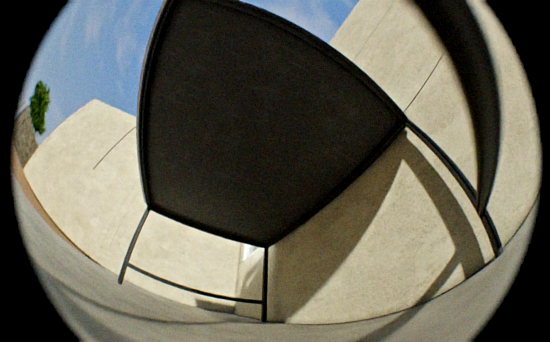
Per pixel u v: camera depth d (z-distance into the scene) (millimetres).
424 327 98
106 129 2570
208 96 663
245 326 634
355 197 950
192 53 530
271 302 1193
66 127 1639
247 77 617
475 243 215
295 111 717
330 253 930
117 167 2302
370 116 715
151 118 709
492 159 72
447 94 481
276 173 956
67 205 1100
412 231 523
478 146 91
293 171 946
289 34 502
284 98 678
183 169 942
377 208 765
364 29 1444
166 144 820
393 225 632
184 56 534
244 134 793
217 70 590
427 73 613
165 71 564
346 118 730
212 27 468
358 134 783
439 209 438
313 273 968
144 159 852
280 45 532
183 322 373
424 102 633
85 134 2060
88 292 103
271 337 376
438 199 458
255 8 405
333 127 764
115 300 204
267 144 830
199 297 1718
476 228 237
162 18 378
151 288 1415
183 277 1827
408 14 724
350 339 230
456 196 376
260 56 561
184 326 313
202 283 1912
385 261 576
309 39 484
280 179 987
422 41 627
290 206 1162
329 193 1064
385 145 776
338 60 530
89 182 1694
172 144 822
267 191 1057
